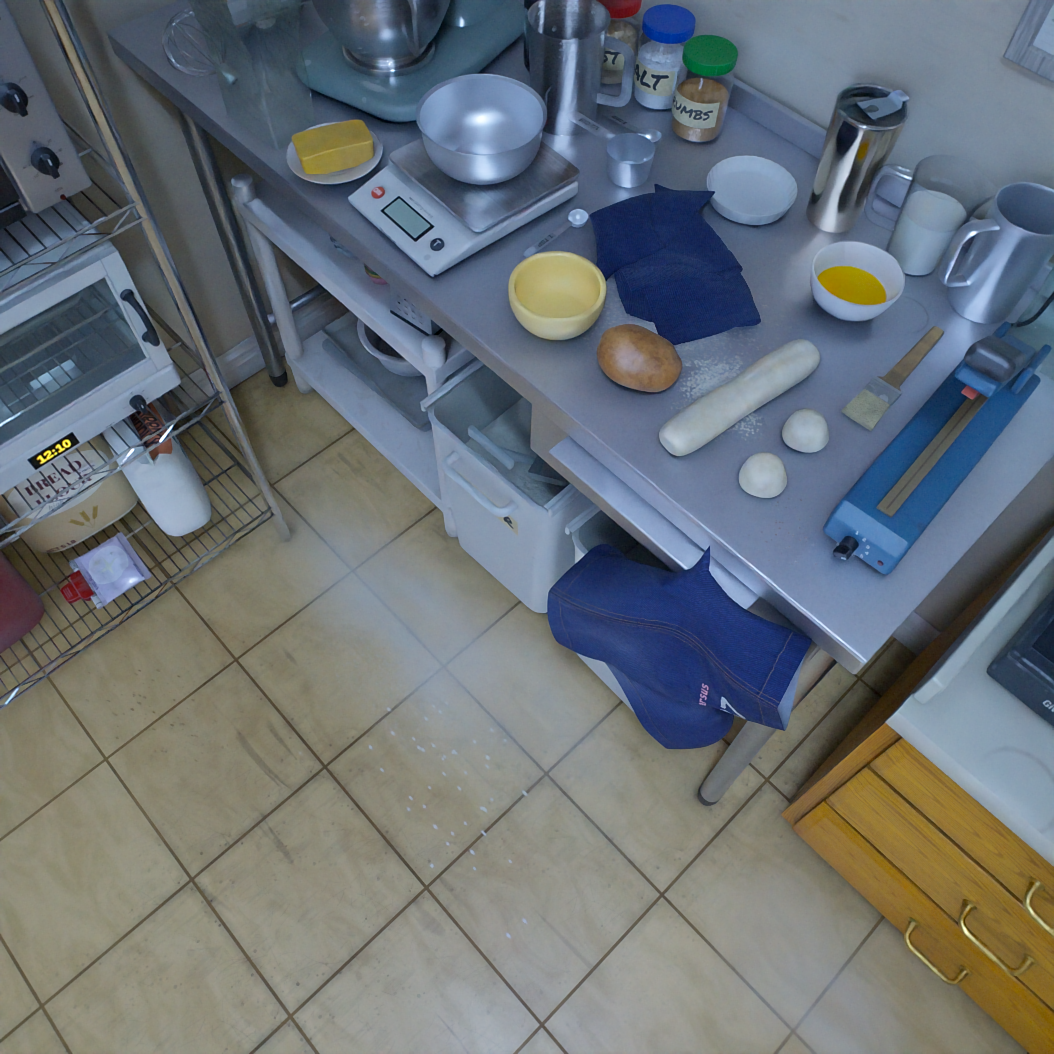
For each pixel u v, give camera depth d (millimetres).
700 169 1277
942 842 1179
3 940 1563
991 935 1225
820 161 1156
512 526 1548
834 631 911
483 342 1103
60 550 1781
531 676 1832
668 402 1059
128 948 1560
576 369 1083
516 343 1102
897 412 1057
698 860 1652
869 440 1035
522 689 1817
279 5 1399
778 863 1651
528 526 1491
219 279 1973
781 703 1045
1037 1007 1258
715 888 1628
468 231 1160
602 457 1049
